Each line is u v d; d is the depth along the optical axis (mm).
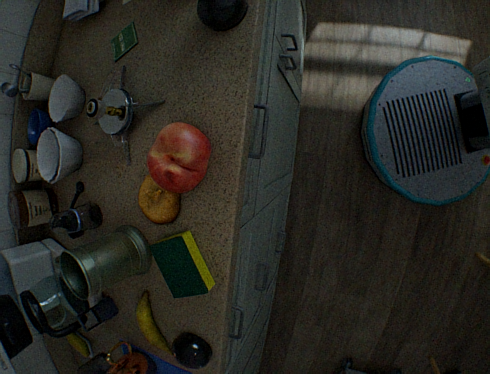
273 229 807
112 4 433
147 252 369
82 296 267
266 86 507
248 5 330
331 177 1149
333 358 1092
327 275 1137
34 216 411
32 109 471
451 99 749
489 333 762
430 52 986
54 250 441
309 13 1188
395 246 1033
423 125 789
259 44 349
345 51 1130
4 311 225
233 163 333
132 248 351
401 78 817
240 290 498
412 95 803
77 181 450
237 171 331
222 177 338
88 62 447
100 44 436
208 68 348
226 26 324
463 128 726
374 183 1081
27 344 233
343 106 1135
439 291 930
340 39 1137
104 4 443
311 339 1143
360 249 1090
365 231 1087
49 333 270
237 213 341
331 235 1140
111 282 296
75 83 417
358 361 1041
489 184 873
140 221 387
